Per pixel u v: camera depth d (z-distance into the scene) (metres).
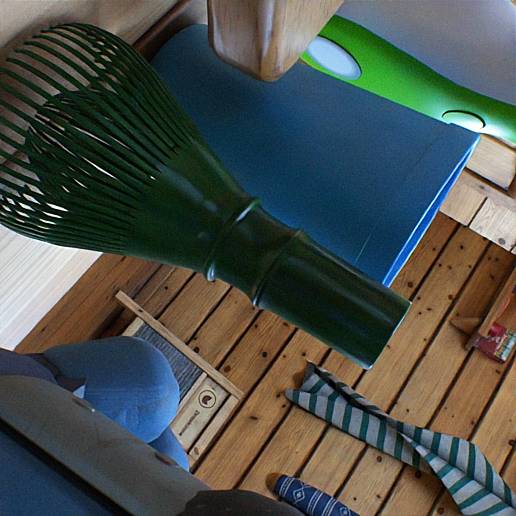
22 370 0.073
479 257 3.283
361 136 0.248
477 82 0.291
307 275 0.200
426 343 3.062
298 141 0.247
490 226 2.087
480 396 2.976
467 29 0.286
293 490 2.656
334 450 2.813
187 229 0.203
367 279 0.203
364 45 0.298
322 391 2.837
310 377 2.843
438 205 0.296
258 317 3.031
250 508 0.058
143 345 0.113
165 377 0.111
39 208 0.203
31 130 0.214
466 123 0.306
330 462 2.790
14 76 0.197
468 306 3.158
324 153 0.245
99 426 0.064
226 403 2.802
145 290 3.012
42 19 0.205
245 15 0.206
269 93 0.255
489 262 3.270
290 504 2.704
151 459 0.063
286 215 0.254
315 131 0.248
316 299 0.199
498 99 0.294
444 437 2.690
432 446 2.699
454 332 3.094
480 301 3.175
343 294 0.198
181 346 2.803
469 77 0.290
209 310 3.022
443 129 0.259
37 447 0.061
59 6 0.209
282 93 0.256
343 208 0.242
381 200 0.238
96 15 0.226
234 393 2.822
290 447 2.799
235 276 0.206
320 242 0.252
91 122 0.207
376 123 0.254
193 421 2.761
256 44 0.213
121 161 0.198
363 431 2.774
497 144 1.890
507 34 0.290
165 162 0.201
